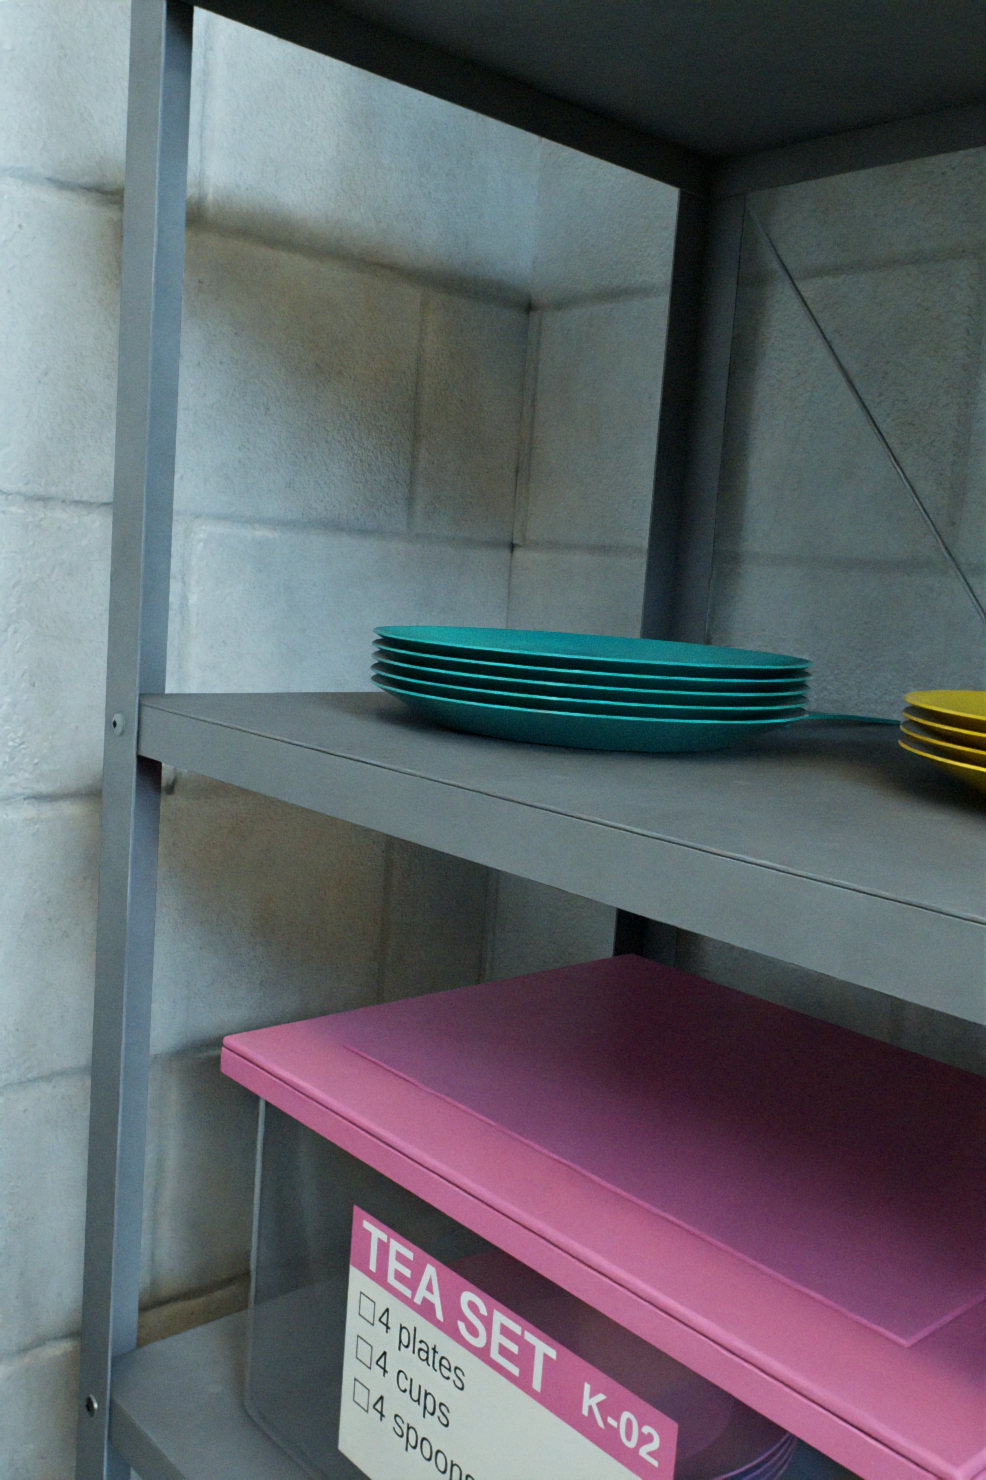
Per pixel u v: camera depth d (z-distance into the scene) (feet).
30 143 2.743
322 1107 2.077
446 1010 2.510
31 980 2.998
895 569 2.893
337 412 3.330
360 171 3.277
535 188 3.656
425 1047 2.290
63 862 3.009
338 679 3.446
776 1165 1.923
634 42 2.457
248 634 3.249
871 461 2.916
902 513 2.863
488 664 1.929
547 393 3.660
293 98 3.128
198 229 3.027
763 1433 2.211
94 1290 2.398
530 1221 1.728
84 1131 3.140
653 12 2.322
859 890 1.210
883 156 2.783
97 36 2.804
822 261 3.003
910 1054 2.455
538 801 1.528
